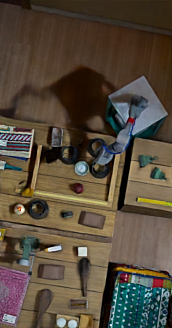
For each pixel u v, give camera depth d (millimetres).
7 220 3731
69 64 4760
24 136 3742
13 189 3762
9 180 3768
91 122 4712
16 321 3659
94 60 4788
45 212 3721
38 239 3739
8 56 4714
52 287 3722
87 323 3711
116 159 3813
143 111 3993
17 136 3737
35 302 3698
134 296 3794
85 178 3823
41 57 4743
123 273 3859
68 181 3808
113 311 3768
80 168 3820
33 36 4760
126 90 4001
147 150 3854
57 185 3797
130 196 3799
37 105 4684
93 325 3717
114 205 3819
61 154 3771
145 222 4646
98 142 3866
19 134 3740
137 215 4647
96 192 3818
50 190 3787
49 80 4723
